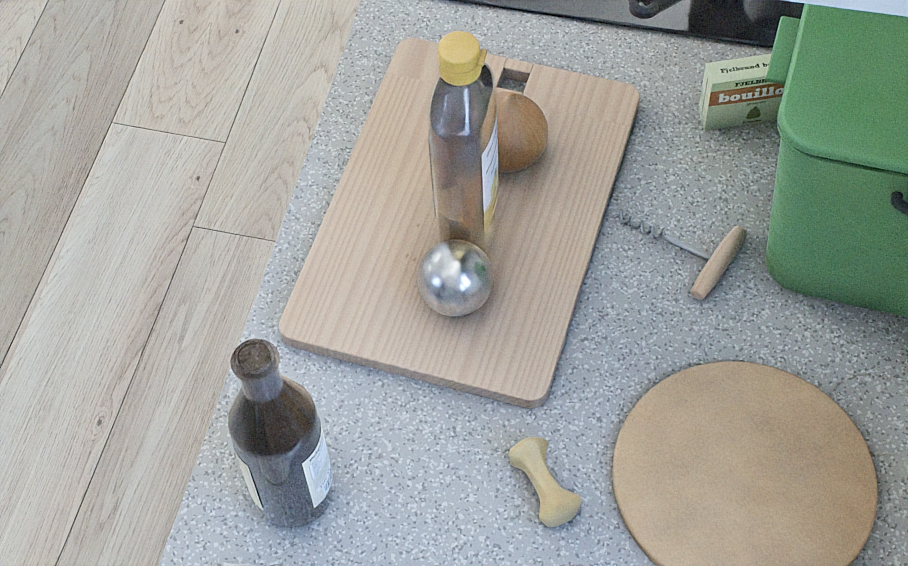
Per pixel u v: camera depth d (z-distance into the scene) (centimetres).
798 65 106.3
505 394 115.3
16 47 257.0
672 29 135.0
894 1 61.5
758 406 114.3
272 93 249.9
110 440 217.3
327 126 131.5
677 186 126.6
